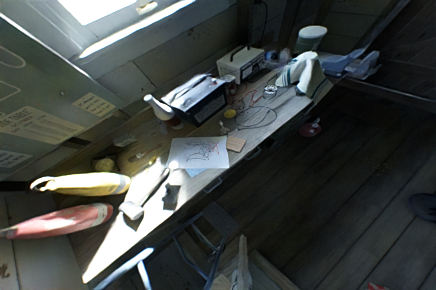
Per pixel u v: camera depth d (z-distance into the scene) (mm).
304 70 678
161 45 675
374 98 1583
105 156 741
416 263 936
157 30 613
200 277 1013
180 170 654
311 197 1221
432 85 1357
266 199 1272
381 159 1272
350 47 1376
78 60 500
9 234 371
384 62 1421
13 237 367
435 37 1123
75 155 715
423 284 888
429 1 1013
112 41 520
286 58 835
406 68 1358
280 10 988
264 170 1401
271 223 1178
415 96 1503
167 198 570
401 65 1362
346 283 945
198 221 1278
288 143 1495
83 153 735
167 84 859
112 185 562
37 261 546
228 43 917
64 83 487
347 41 1353
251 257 1035
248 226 1195
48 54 416
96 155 784
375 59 650
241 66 733
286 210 1205
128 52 607
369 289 914
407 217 1054
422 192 1110
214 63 970
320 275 984
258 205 1259
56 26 448
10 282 464
